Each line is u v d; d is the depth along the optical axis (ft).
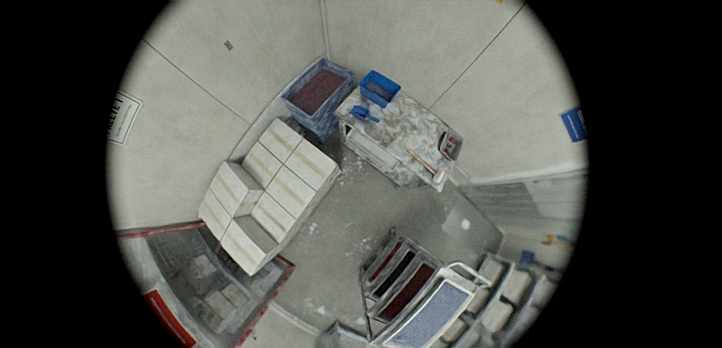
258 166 3.752
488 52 1.363
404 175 4.861
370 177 5.660
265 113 3.641
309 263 5.030
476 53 1.550
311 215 5.380
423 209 5.451
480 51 1.463
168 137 1.468
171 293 0.964
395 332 1.637
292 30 2.450
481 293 3.544
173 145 1.636
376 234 5.279
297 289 4.784
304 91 3.966
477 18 1.044
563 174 1.178
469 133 3.195
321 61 3.863
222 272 2.574
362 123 3.025
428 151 2.941
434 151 2.944
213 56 1.487
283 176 3.715
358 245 5.198
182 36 0.807
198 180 2.628
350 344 3.439
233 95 2.424
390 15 1.967
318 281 4.889
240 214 3.071
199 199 2.885
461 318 3.584
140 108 0.760
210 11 0.886
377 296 3.351
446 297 1.809
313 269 4.986
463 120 3.040
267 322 3.607
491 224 5.269
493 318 2.212
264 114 3.630
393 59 2.998
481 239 5.134
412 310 1.862
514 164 2.503
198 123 1.992
